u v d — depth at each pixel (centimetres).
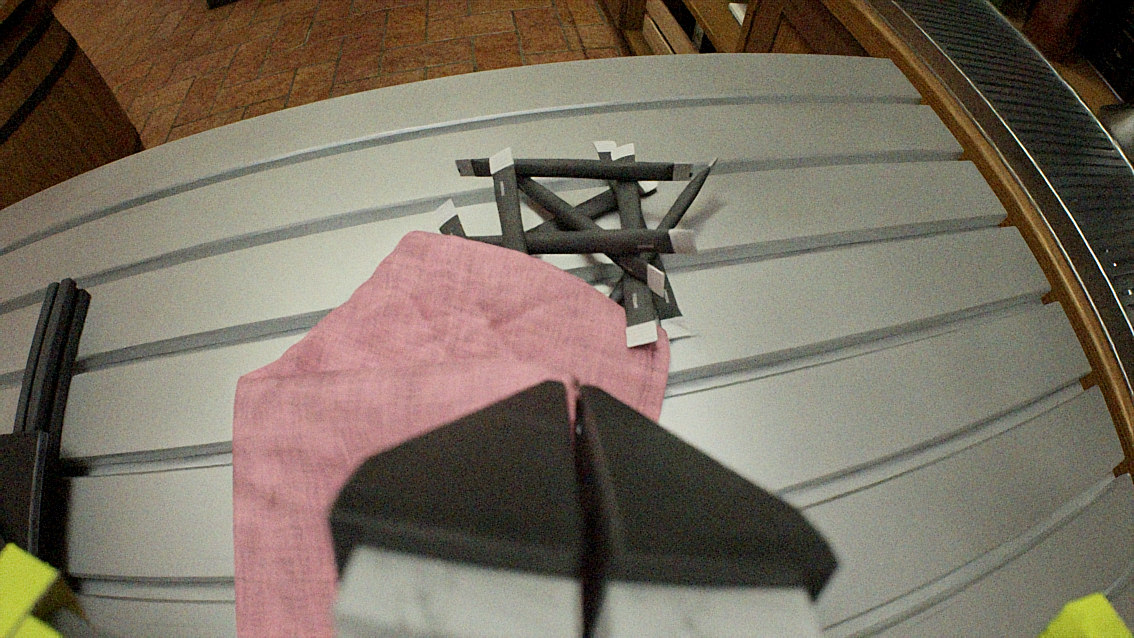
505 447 6.6
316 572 15.8
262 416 16.3
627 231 18.2
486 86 29.1
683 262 23.9
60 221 24.9
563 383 10.5
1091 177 32.5
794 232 24.1
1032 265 23.7
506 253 19.3
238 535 15.9
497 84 29.2
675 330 21.1
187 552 16.4
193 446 18.6
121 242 23.8
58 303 19.5
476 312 19.6
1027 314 22.1
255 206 24.8
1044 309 22.2
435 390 13.5
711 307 22.0
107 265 23.1
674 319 21.3
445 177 25.5
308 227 24.6
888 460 19.8
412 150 26.5
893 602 16.9
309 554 16.0
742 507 5.7
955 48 36.9
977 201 25.9
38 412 16.9
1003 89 34.4
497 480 5.6
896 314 21.9
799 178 25.9
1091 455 18.1
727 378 21.7
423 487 5.2
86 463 18.4
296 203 24.8
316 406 15.6
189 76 152.0
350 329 20.2
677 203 21.9
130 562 15.9
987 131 33.2
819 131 27.9
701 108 28.4
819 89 30.1
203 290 22.2
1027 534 17.7
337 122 27.8
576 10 162.5
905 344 21.2
